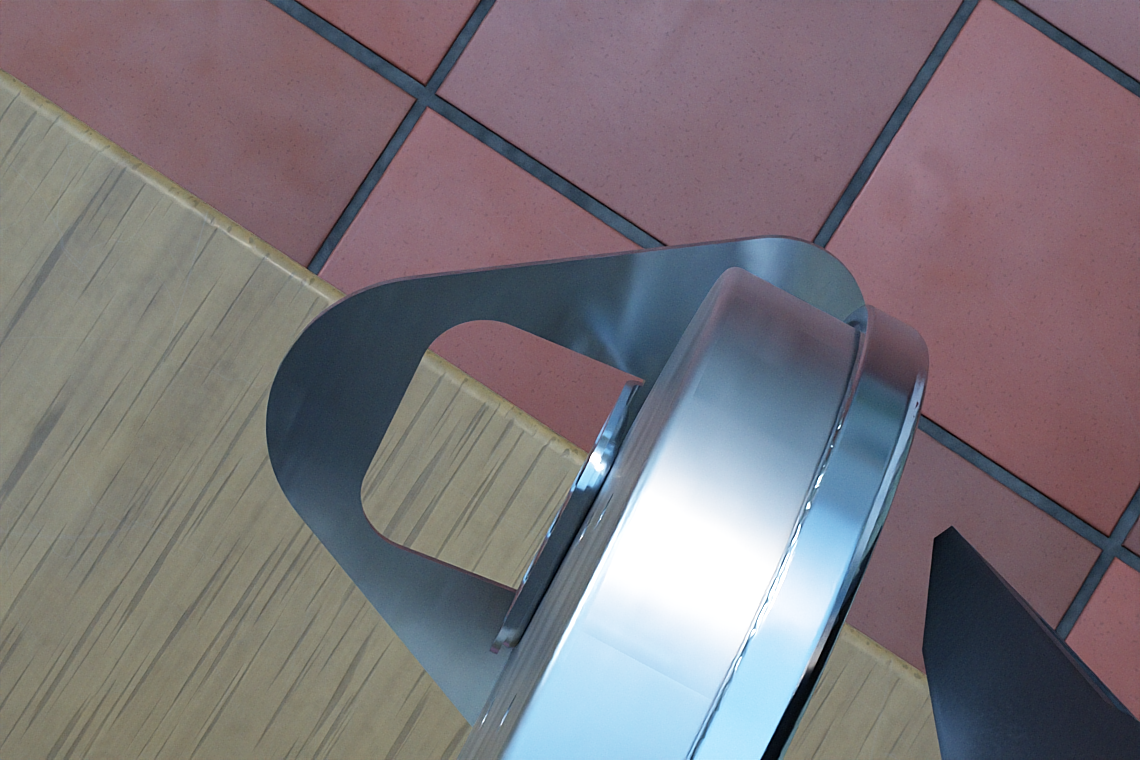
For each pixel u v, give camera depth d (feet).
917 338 0.610
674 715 0.526
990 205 4.352
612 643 0.527
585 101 4.312
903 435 0.565
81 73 4.247
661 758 0.524
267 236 4.249
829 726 1.285
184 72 4.261
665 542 0.537
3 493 1.262
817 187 4.332
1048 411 4.330
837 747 1.284
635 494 0.541
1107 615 4.310
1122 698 4.299
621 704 0.525
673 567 0.535
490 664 0.794
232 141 4.258
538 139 4.300
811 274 0.744
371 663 1.269
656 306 0.745
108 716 1.256
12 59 4.240
